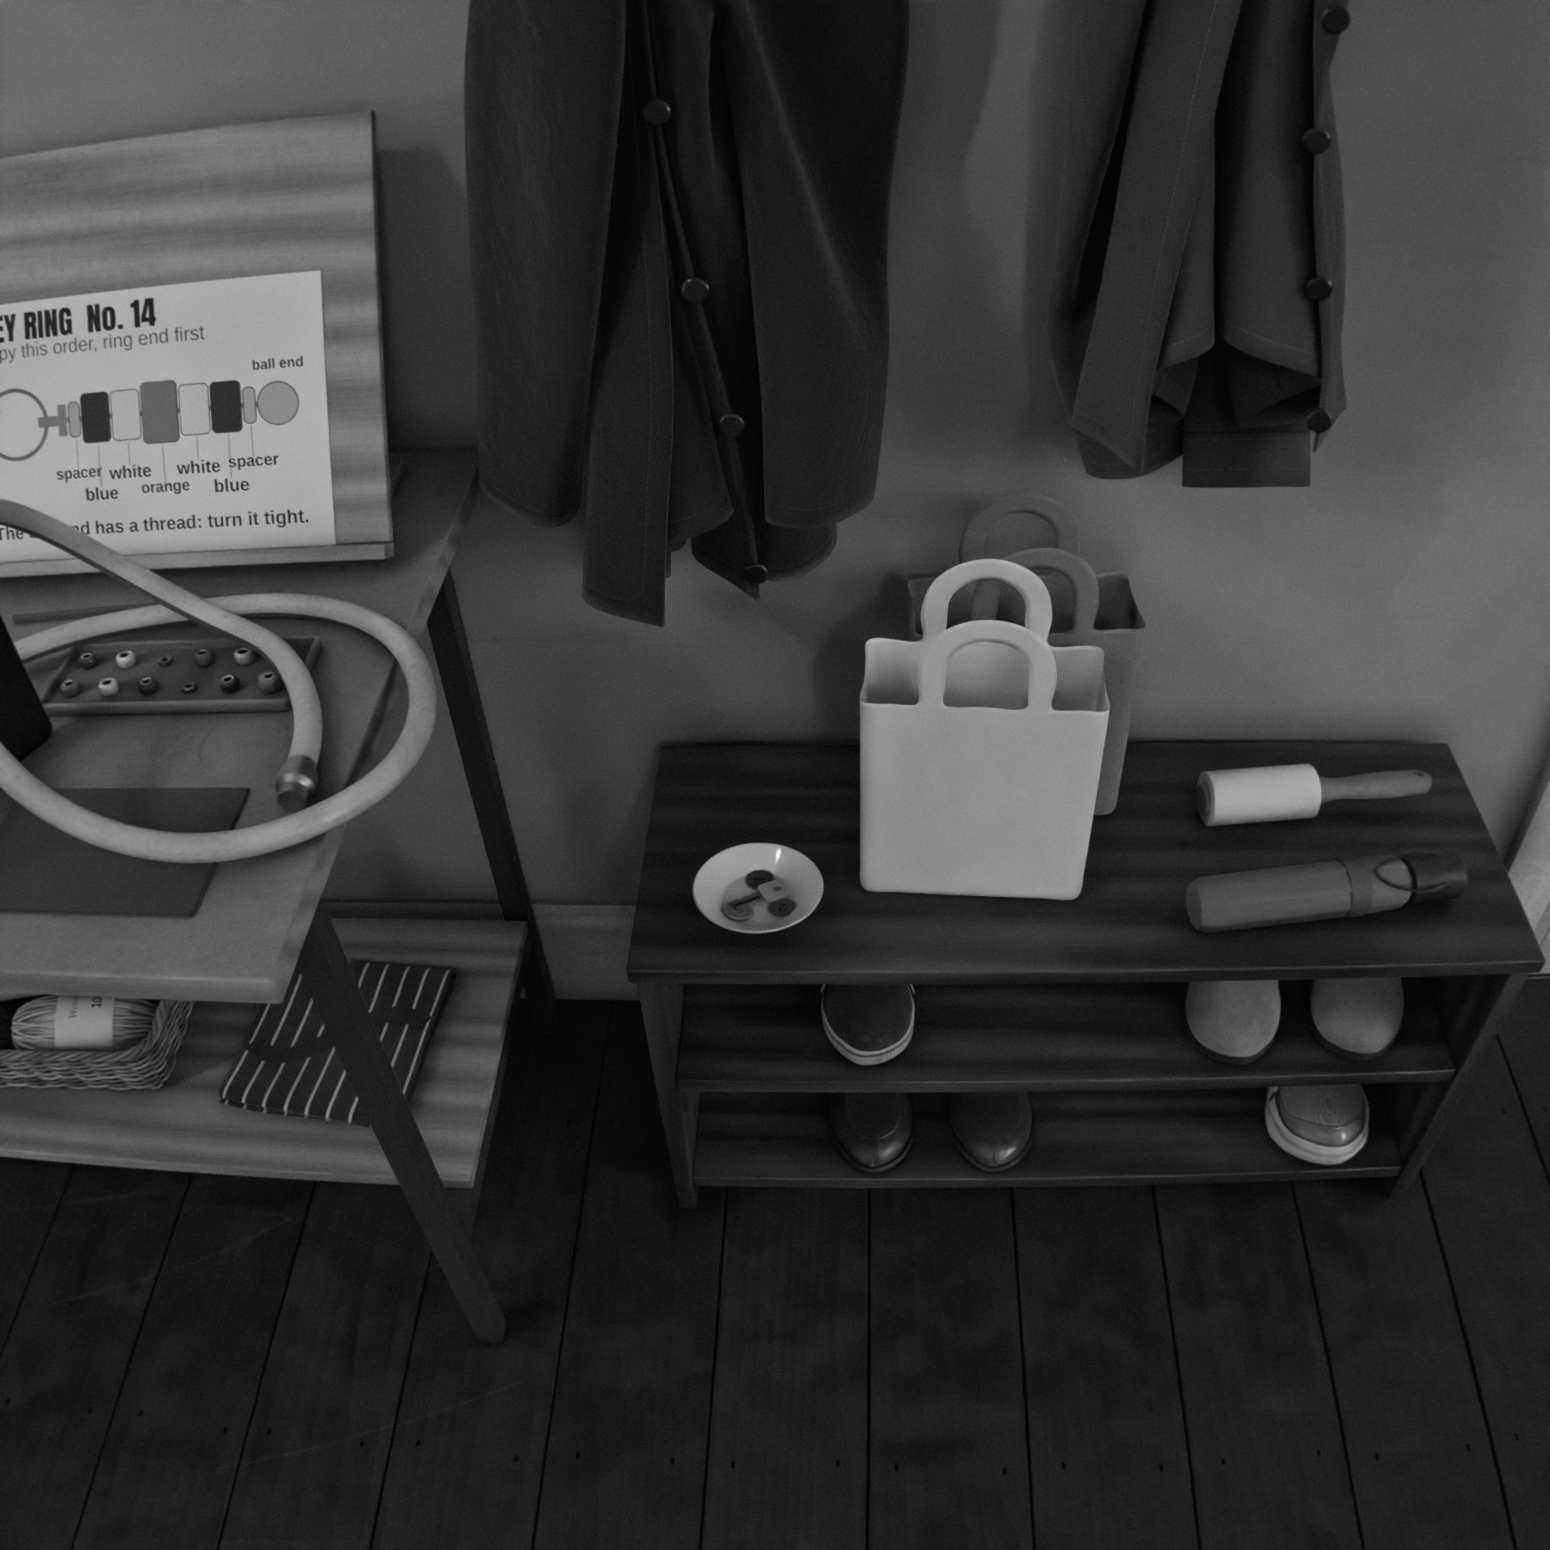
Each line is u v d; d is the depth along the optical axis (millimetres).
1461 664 1285
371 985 1406
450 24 924
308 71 948
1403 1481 1166
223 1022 1390
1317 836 1239
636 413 945
